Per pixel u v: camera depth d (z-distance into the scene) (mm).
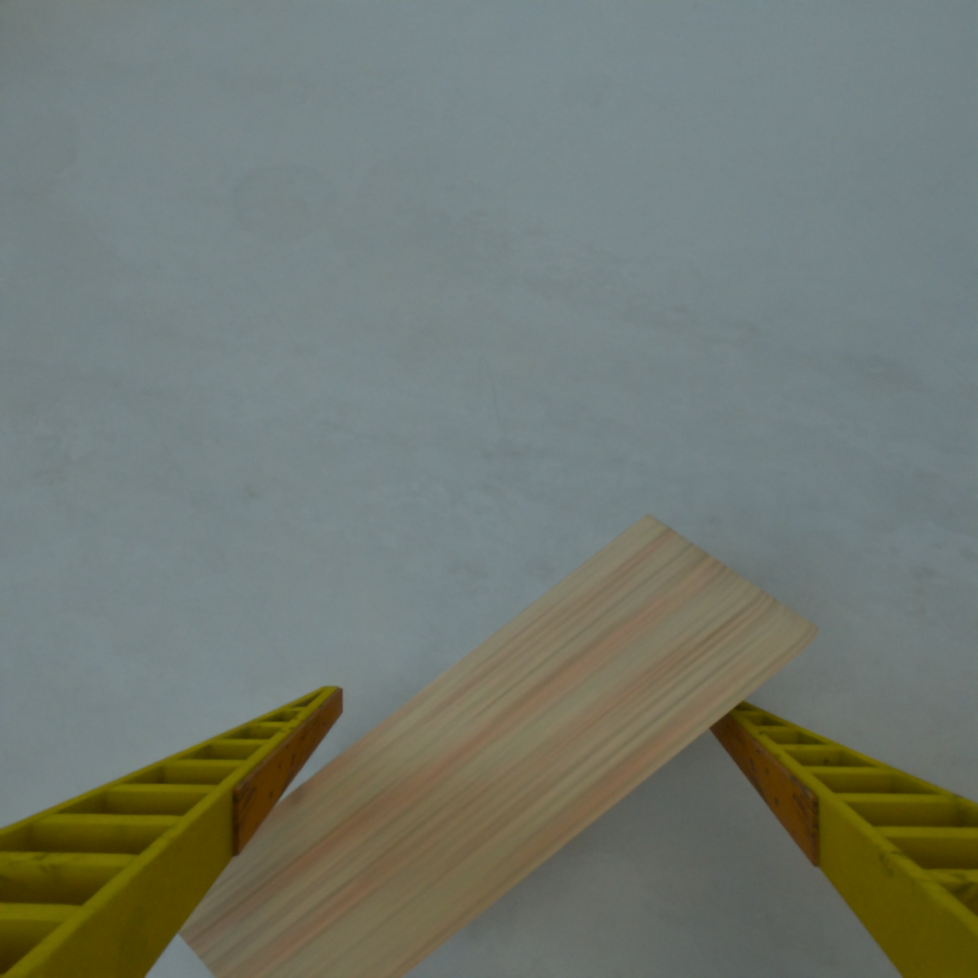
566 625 132
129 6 309
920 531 192
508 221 243
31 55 309
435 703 132
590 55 260
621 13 263
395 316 239
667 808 181
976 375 202
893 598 188
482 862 122
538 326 229
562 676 129
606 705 127
